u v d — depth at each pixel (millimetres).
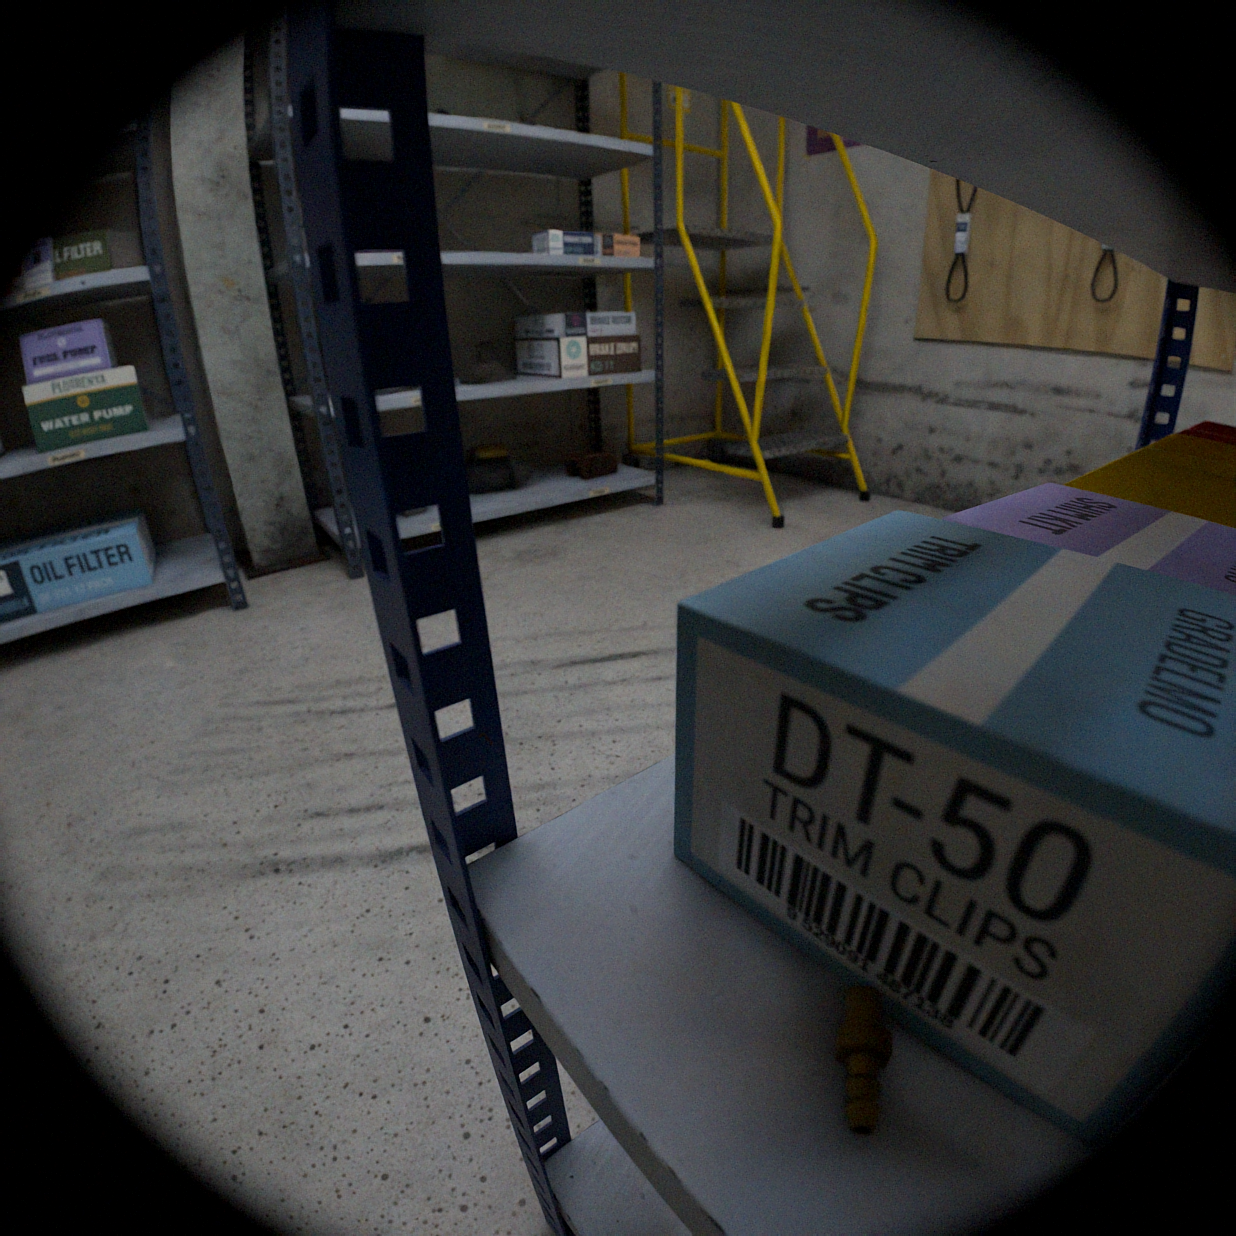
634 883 249
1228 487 409
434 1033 620
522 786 978
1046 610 196
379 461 151
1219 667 160
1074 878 133
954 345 2096
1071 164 250
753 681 193
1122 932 127
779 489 2626
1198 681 154
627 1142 177
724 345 2102
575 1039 191
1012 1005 155
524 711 1166
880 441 2446
